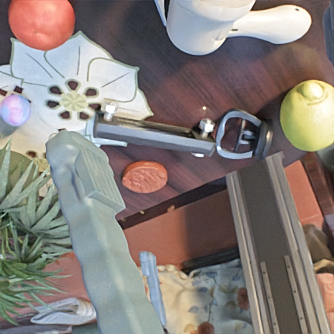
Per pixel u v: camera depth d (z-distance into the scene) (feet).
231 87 1.393
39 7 0.919
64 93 1.360
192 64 1.292
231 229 4.116
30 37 0.974
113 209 0.551
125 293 0.427
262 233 2.899
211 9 0.863
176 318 3.750
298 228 2.780
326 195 3.634
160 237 4.699
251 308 2.628
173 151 1.697
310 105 1.250
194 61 1.282
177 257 4.388
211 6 0.855
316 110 1.244
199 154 1.552
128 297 0.425
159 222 4.838
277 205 2.961
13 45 1.168
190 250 4.317
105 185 0.540
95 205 0.508
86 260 0.466
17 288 1.442
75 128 1.522
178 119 1.523
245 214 3.062
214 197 4.491
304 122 1.279
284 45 1.243
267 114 1.529
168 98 1.421
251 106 1.485
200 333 3.679
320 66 1.327
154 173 1.751
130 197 2.006
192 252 4.295
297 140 1.363
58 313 5.343
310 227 3.601
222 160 1.779
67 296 5.254
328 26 0.442
